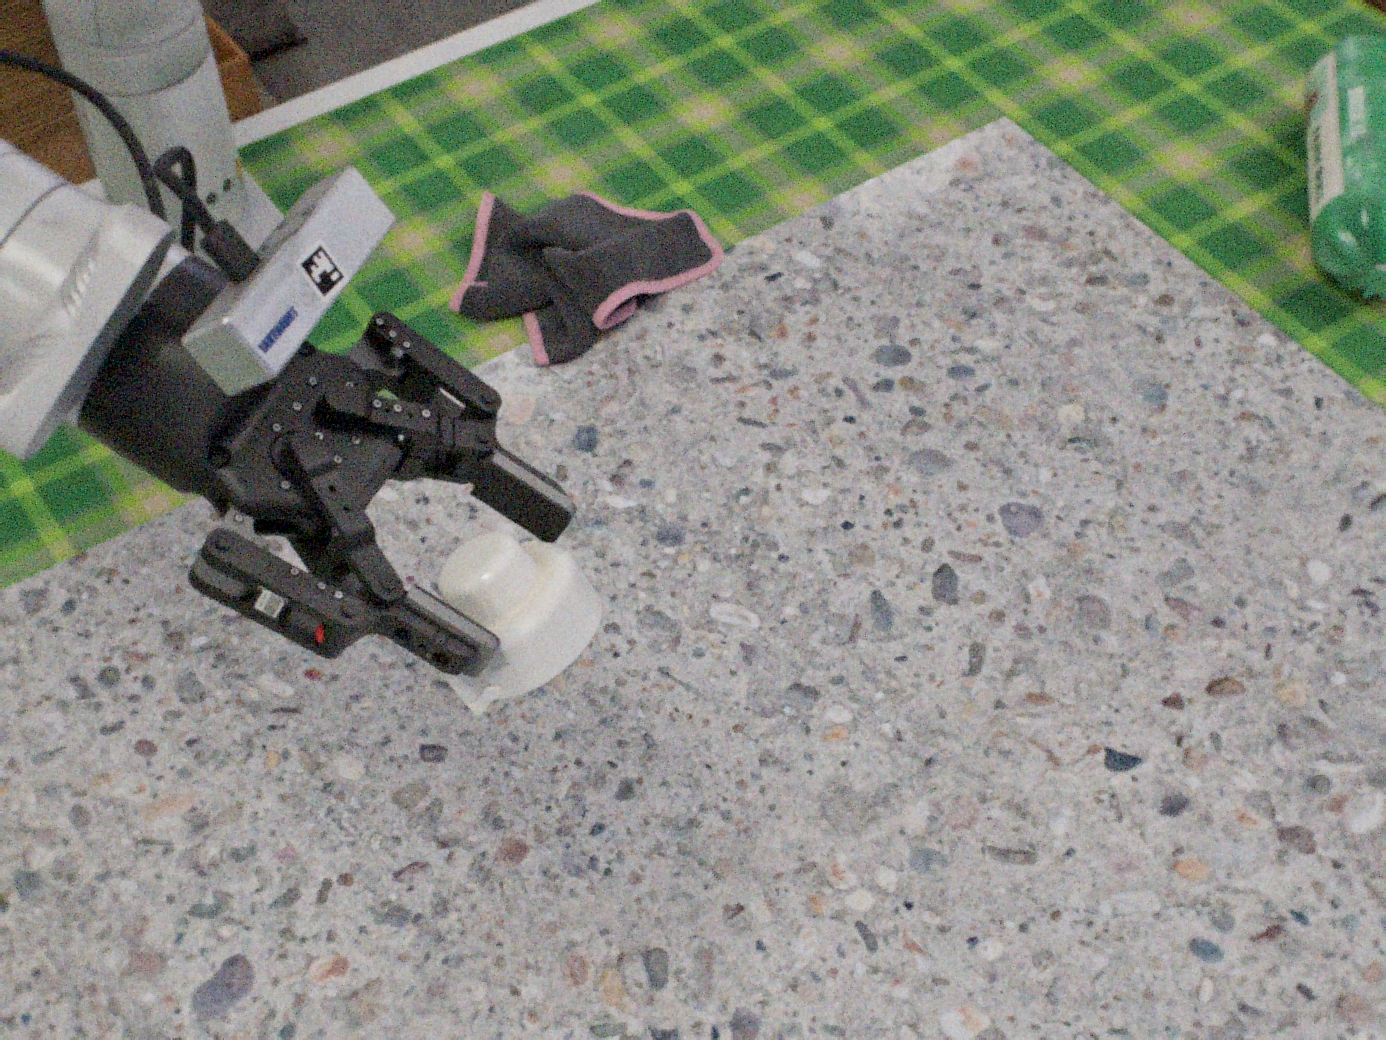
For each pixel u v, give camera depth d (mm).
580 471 1224
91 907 1031
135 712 1111
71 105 2329
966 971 998
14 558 1187
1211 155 1412
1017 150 1418
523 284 1306
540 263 1332
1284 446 1227
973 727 1094
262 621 686
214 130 1279
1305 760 1076
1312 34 1502
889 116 1448
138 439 689
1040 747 1085
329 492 695
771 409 1255
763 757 1084
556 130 1444
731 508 1202
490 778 1078
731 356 1287
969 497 1204
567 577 724
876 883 1031
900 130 1437
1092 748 1084
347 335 1308
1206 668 1117
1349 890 1024
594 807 1065
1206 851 1040
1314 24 1510
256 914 1026
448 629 699
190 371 679
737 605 1153
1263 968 996
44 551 1190
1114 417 1245
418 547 1186
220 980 1002
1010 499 1202
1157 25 1513
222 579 675
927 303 1316
